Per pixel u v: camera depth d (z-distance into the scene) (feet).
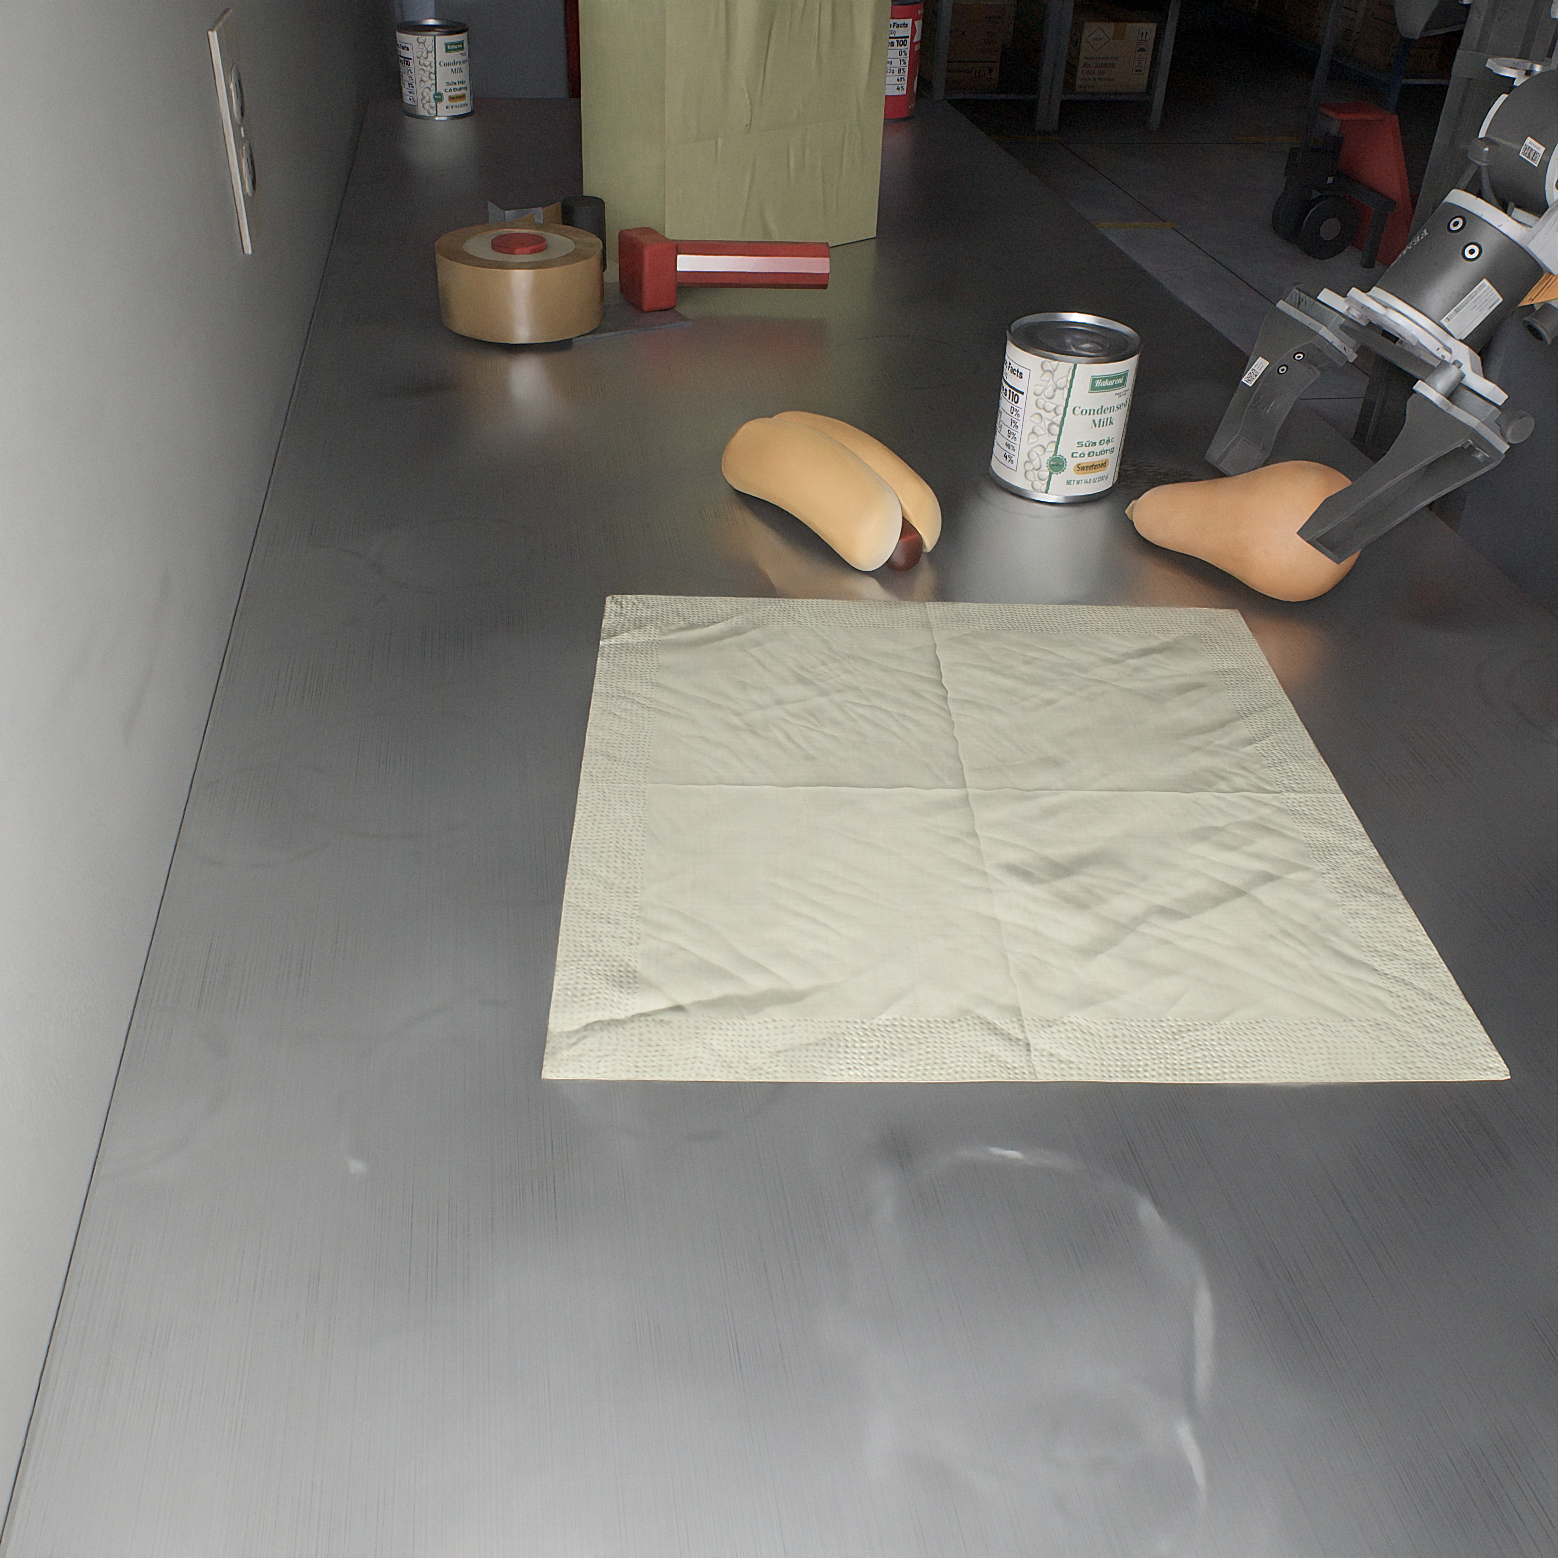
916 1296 1.331
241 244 2.721
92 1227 1.358
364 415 2.909
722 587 2.391
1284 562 2.305
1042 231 4.139
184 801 2.018
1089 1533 1.161
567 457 2.781
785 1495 1.177
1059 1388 1.262
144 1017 1.575
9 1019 1.318
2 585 1.373
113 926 1.652
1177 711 2.135
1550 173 2.066
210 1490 1.163
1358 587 2.472
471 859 1.809
